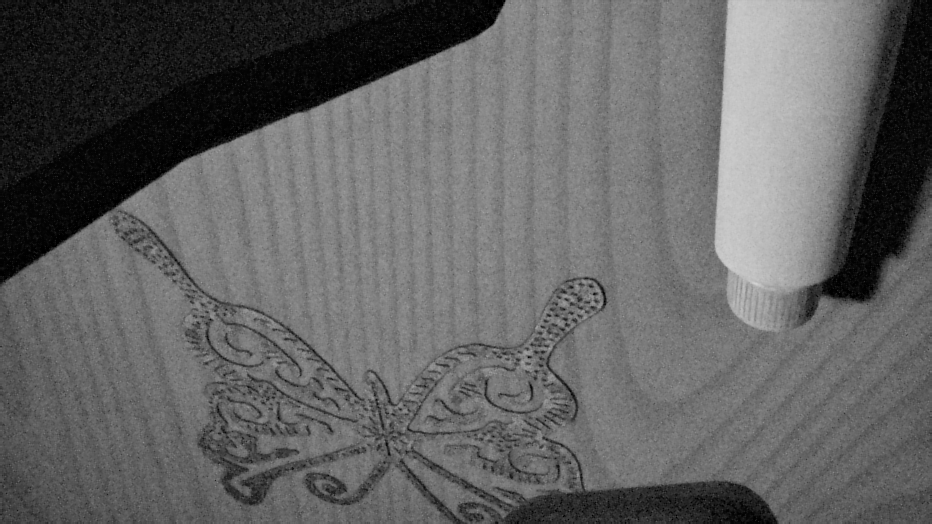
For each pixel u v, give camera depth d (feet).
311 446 0.901
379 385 0.808
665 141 0.578
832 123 0.474
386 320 0.752
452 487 0.892
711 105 0.554
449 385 0.789
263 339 0.803
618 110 0.571
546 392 0.763
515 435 0.811
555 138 0.596
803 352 0.670
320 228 0.699
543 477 0.843
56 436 1.004
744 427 0.738
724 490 0.243
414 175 0.643
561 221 0.640
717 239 0.570
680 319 0.676
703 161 0.581
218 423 0.909
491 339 0.738
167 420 0.930
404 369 0.789
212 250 0.744
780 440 0.739
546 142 0.599
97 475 1.042
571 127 0.587
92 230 0.762
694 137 0.571
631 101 0.565
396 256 0.700
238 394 0.867
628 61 0.547
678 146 0.578
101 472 1.035
